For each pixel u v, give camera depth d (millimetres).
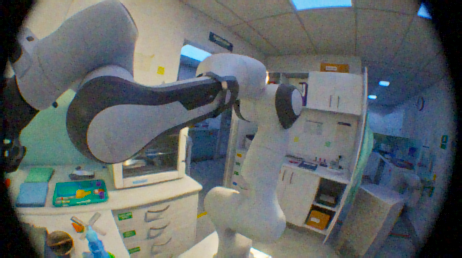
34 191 293
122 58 169
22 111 70
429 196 674
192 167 3534
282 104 351
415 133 1564
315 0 894
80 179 641
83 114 92
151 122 146
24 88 62
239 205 372
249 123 2427
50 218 265
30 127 455
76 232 302
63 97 663
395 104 2868
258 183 373
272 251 1279
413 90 1514
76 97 91
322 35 1420
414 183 1049
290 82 2279
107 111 104
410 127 1732
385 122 3160
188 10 1295
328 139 1894
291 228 1671
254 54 2257
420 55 677
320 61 1942
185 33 1346
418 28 419
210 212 400
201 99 196
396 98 2397
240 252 358
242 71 297
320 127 1977
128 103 119
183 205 926
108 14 110
